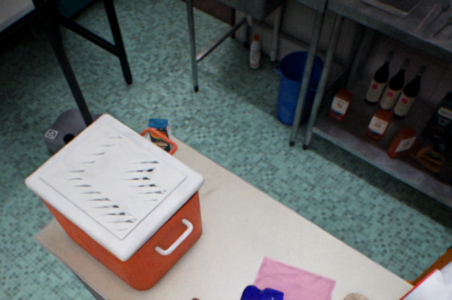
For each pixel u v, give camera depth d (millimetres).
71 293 2020
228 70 2619
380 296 993
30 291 2034
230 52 2687
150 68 2656
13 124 2502
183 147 1209
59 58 1754
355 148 2066
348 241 2077
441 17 1473
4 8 1796
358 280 1012
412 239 2067
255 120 2436
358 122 2136
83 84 2620
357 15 1522
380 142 2076
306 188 2221
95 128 943
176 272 1042
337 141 2103
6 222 2209
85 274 1050
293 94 2182
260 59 2649
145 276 950
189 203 897
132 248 814
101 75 2647
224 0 1913
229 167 2300
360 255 1040
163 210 842
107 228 826
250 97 2514
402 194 2180
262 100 2500
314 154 2314
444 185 1953
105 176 880
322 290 1003
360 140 2086
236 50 2693
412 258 2023
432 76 2064
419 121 2122
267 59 2646
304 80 1915
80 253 1076
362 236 2085
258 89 2539
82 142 922
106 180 876
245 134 2394
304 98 2013
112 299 1018
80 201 856
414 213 2129
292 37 2407
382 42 2102
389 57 1932
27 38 2828
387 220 2118
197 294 1014
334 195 2195
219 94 2535
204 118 2459
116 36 2291
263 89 2538
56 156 913
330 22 2207
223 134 2401
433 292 573
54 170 893
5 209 2244
